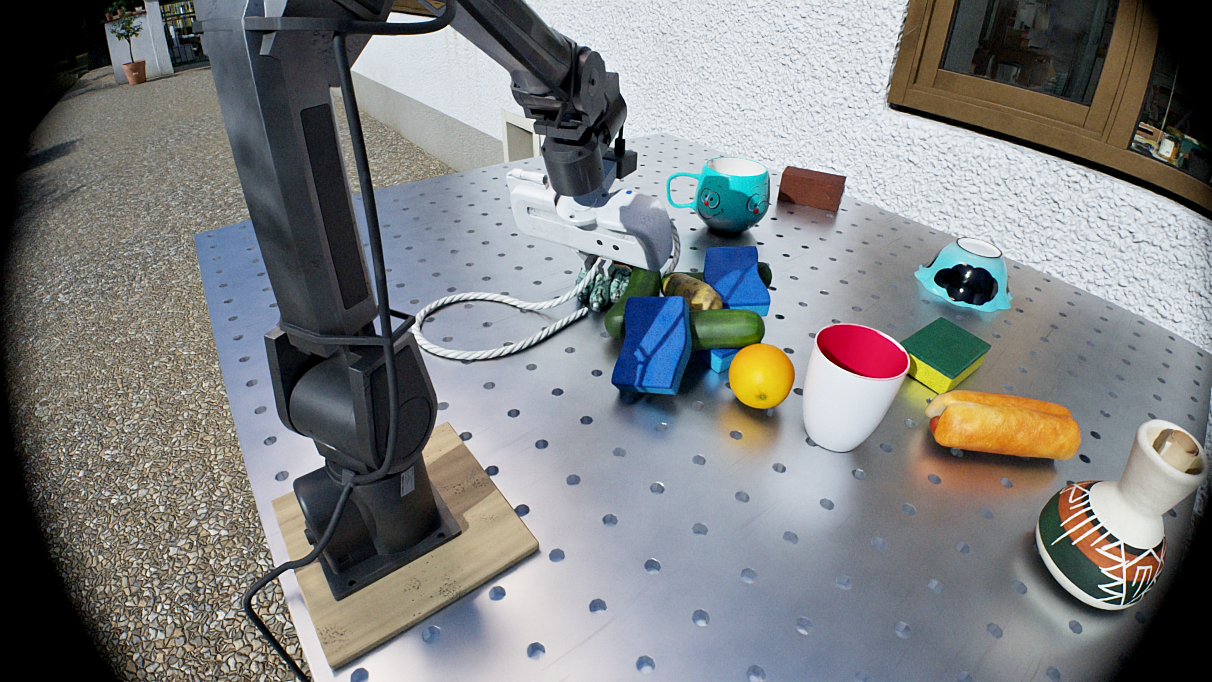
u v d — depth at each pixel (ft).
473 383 1.853
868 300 2.416
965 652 1.116
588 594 1.242
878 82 4.022
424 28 0.782
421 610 1.157
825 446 1.641
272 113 0.722
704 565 1.315
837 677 1.085
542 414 1.739
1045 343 2.173
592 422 1.716
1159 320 2.982
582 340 2.085
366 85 14.635
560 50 1.405
